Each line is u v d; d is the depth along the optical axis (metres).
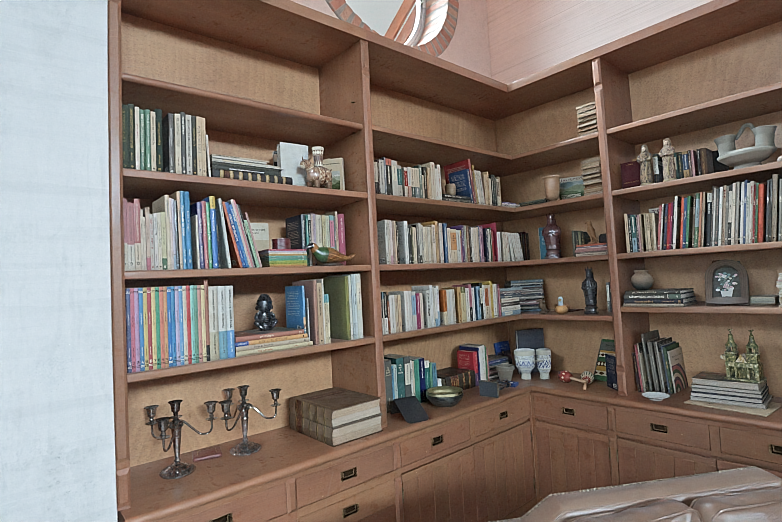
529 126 3.268
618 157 2.566
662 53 2.499
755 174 2.045
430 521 2.171
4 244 1.240
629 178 2.479
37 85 1.313
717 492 1.319
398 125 2.840
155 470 1.732
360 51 2.193
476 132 3.337
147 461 1.816
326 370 2.379
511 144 3.383
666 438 2.201
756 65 2.280
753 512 1.193
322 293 1.978
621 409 2.362
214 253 1.693
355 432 1.972
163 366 1.551
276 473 1.674
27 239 1.274
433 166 2.497
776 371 2.227
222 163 1.737
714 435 2.050
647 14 2.674
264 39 2.156
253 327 2.144
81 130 1.377
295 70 2.394
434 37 3.107
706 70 2.445
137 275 1.503
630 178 2.475
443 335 2.957
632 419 2.321
